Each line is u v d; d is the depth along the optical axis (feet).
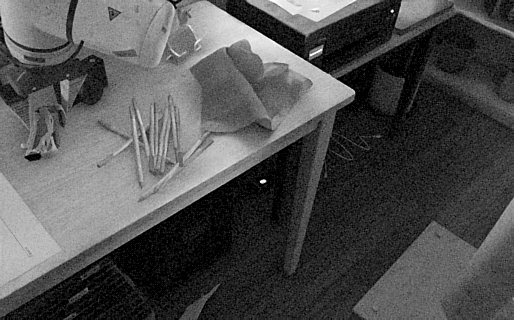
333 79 3.537
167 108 3.128
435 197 6.024
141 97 3.248
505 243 3.837
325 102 3.324
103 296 3.864
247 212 5.674
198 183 2.699
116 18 2.022
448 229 5.657
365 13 4.149
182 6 4.320
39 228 2.411
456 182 6.241
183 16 3.741
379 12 4.312
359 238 5.486
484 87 7.448
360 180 6.169
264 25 4.049
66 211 2.501
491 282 4.117
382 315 4.754
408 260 5.253
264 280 5.015
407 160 6.497
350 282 5.056
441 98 7.605
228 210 4.715
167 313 4.685
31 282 2.198
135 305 3.941
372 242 5.455
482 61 7.926
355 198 5.935
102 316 3.769
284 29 3.879
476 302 4.358
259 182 5.906
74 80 2.774
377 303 4.848
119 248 5.204
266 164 5.734
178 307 4.738
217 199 4.449
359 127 6.957
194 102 3.241
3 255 2.285
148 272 4.676
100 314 3.873
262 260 5.195
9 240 2.348
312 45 3.851
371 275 5.134
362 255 5.317
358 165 6.371
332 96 3.381
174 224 4.141
